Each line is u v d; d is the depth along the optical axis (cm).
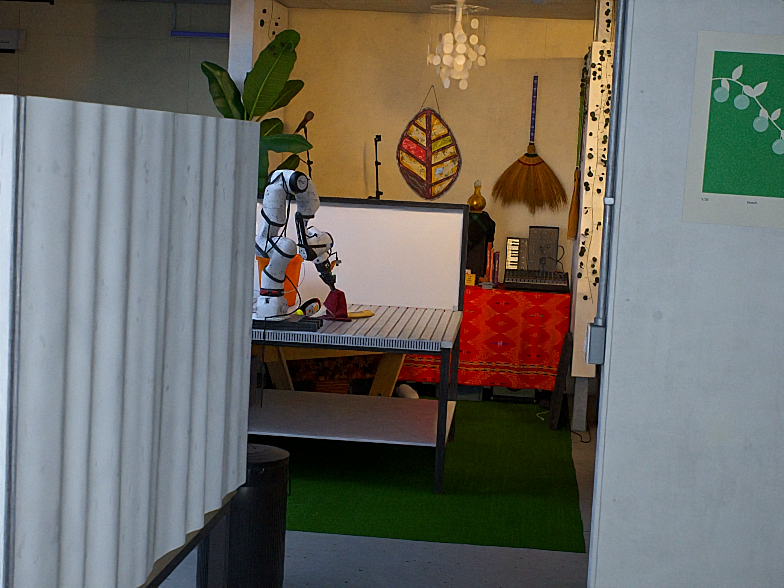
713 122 312.1
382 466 723.0
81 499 196.0
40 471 178.3
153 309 225.6
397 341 662.2
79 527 196.1
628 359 319.1
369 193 976.6
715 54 310.7
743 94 310.9
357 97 971.2
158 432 234.5
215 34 969.7
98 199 196.0
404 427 710.1
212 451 274.6
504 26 956.5
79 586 197.1
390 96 968.8
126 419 218.9
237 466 294.4
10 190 168.7
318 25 969.2
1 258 169.6
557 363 908.3
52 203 177.2
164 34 980.5
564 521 632.5
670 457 320.2
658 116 313.3
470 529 611.0
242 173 286.0
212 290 268.7
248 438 774.3
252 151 292.0
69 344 190.0
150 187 221.2
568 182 962.0
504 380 917.8
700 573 322.0
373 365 905.5
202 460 262.2
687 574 322.3
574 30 951.9
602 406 320.7
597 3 819.9
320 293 797.9
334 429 696.2
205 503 273.9
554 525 624.7
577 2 846.6
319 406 755.1
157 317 228.2
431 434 696.1
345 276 795.7
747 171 312.4
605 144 822.2
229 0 942.2
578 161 886.3
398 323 719.2
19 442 173.0
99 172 195.7
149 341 225.0
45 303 176.9
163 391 238.8
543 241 959.5
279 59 828.5
